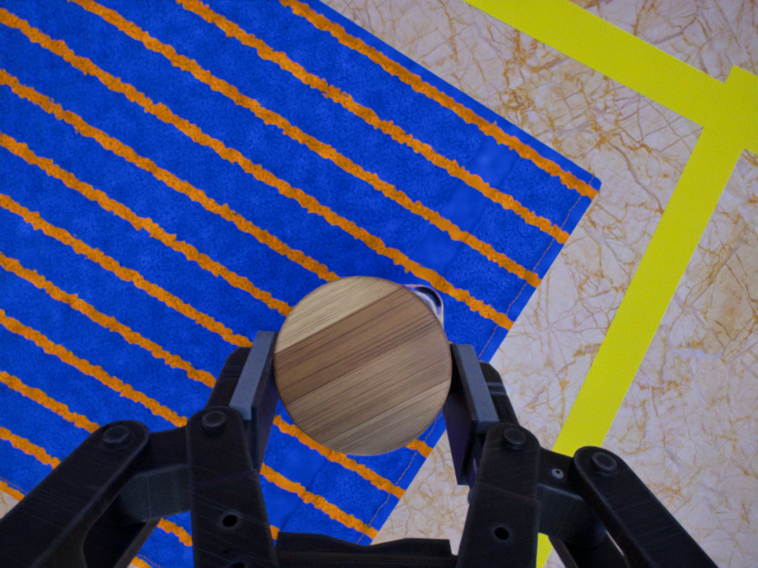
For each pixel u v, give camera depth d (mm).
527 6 284
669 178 293
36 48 275
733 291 299
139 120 280
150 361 290
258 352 135
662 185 294
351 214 286
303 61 280
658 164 293
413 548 87
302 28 278
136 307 287
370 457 297
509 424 116
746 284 299
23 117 278
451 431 139
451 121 284
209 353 290
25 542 80
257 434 119
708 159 293
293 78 280
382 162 285
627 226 295
